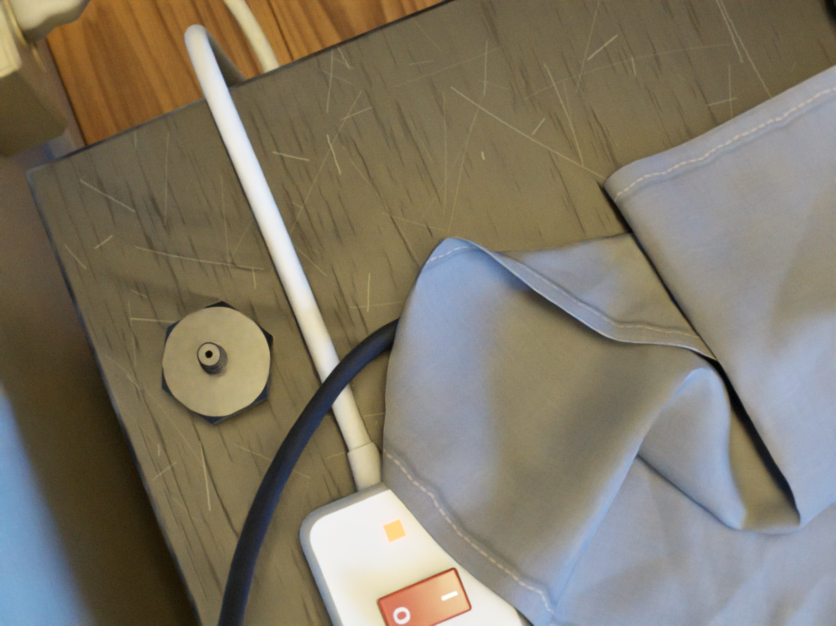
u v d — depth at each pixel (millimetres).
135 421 573
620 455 533
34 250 820
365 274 578
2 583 494
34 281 782
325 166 582
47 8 760
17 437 601
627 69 586
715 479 551
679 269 558
